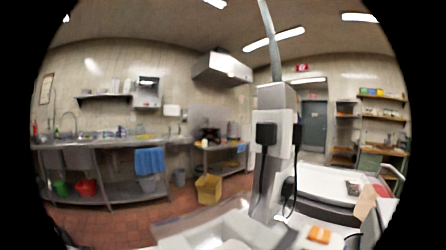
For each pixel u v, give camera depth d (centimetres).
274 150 19.2
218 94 247.9
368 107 82.5
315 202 25.2
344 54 100.5
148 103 134.0
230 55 226.7
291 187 18.2
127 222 77.1
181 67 189.8
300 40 130.5
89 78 88.4
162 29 124.5
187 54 192.7
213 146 183.5
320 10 51.0
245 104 305.7
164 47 162.4
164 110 168.7
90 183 85.1
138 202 118.3
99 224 51.6
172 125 192.1
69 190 49.8
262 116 20.9
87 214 51.3
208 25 130.7
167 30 129.9
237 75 188.6
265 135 18.0
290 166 21.9
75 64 59.9
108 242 38.6
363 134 95.6
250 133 237.5
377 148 56.6
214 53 155.4
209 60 154.0
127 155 145.1
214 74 195.4
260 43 164.9
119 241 47.8
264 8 18.5
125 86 122.6
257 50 195.7
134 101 121.7
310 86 340.7
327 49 120.3
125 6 51.6
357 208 11.2
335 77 131.7
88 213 53.8
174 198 146.2
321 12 53.2
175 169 195.0
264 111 20.5
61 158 40.6
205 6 90.9
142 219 90.7
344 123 129.3
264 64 253.7
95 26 49.7
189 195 158.8
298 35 120.0
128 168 145.7
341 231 9.1
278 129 18.4
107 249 30.3
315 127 381.3
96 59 88.4
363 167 69.5
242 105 298.4
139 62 141.0
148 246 58.1
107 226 56.4
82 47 58.8
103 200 77.4
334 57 121.4
